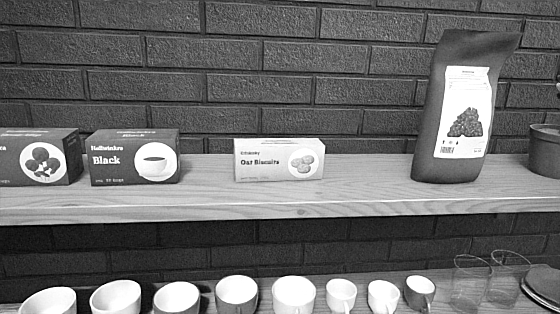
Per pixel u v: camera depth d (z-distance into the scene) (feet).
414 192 1.929
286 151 1.937
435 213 1.889
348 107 2.402
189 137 2.325
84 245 2.471
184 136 2.319
